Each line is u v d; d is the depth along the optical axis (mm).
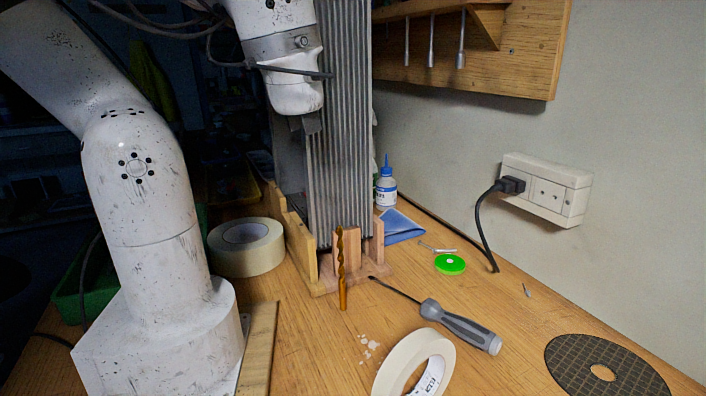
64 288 504
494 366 407
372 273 562
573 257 496
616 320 456
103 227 310
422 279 563
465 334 430
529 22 461
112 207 294
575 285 501
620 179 421
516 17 477
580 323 465
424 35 664
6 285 887
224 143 1323
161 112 409
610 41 405
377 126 970
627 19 386
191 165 1182
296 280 572
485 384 386
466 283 550
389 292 536
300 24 321
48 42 336
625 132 407
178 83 2992
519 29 476
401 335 456
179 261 333
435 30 633
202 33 301
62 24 342
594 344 430
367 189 548
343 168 521
